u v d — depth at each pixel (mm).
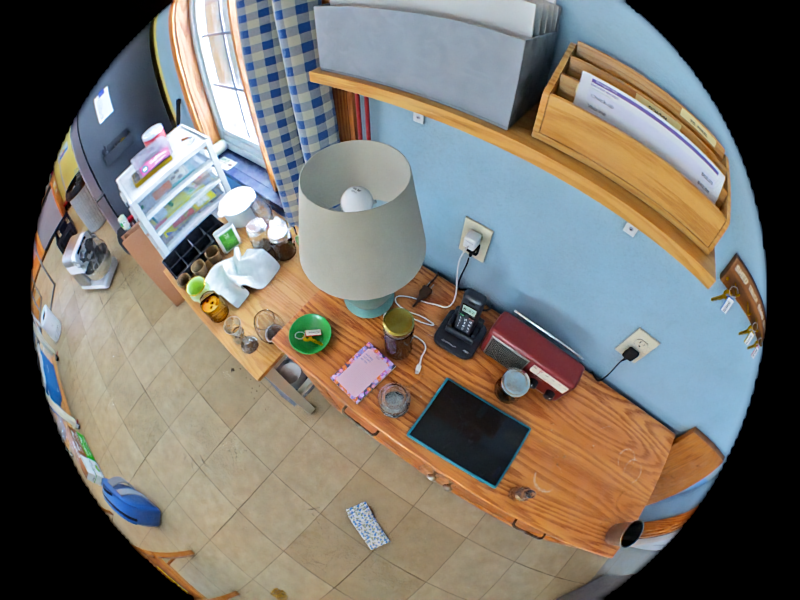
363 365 820
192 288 1069
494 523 1299
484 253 789
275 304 1093
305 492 1381
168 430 1474
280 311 1081
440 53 325
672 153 260
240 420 1546
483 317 895
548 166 344
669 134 248
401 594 1103
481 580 1131
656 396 691
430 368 826
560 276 682
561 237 609
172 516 1203
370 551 1236
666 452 662
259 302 1096
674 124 254
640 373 689
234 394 1614
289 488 1386
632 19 201
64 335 1697
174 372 1653
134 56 870
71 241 1607
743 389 389
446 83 356
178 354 1711
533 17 241
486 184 642
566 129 316
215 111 1297
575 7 263
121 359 1662
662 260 468
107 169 1230
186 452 1424
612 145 290
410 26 313
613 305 626
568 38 319
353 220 524
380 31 340
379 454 1491
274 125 708
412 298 923
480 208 701
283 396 1620
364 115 699
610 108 283
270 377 1063
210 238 1198
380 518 1328
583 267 620
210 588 958
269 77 597
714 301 411
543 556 1170
